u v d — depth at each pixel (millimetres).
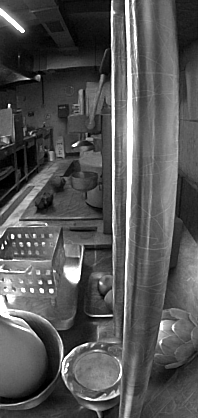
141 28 69
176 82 78
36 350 292
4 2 1932
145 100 79
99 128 640
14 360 253
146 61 73
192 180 830
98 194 962
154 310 113
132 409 158
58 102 6896
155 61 73
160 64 73
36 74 4419
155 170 87
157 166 87
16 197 3911
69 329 433
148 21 67
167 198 92
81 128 638
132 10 68
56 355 343
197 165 771
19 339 276
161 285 108
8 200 3783
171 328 318
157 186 89
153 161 86
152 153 86
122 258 346
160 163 86
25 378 256
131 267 108
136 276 107
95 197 975
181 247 712
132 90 81
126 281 115
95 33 3827
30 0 1588
